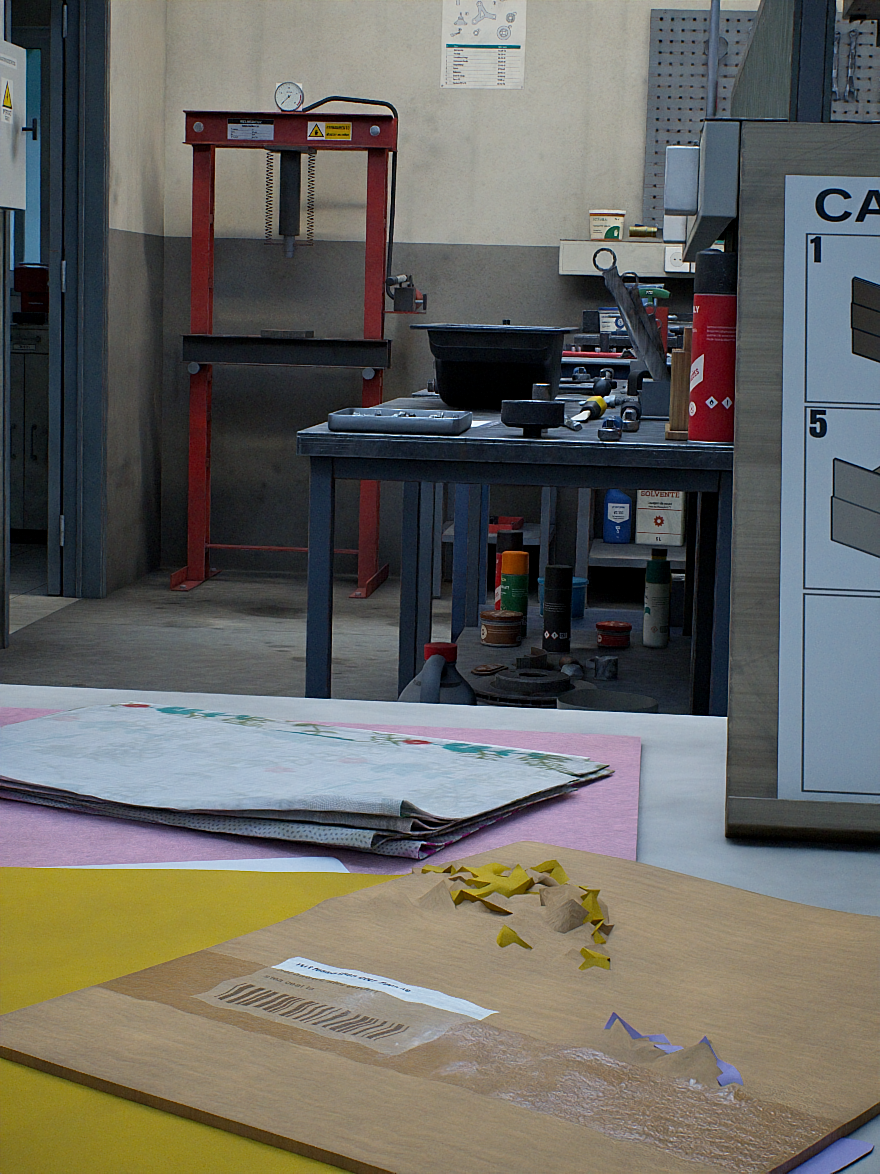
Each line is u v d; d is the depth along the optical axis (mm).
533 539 7296
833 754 865
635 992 648
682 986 655
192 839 816
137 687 5535
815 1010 636
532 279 7732
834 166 983
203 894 732
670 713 4182
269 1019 609
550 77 7639
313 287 7809
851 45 7495
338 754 934
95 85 6923
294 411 7872
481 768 914
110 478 7206
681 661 4807
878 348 941
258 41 7720
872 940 705
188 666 5871
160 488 7941
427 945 683
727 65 7557
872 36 7498
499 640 4928
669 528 7584
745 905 744
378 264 7410
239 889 739
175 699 1119
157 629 6508
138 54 7354
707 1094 564
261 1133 528
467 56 7656
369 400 7471
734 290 2702
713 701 2769
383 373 7824
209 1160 516
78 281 6994
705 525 3780
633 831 848
